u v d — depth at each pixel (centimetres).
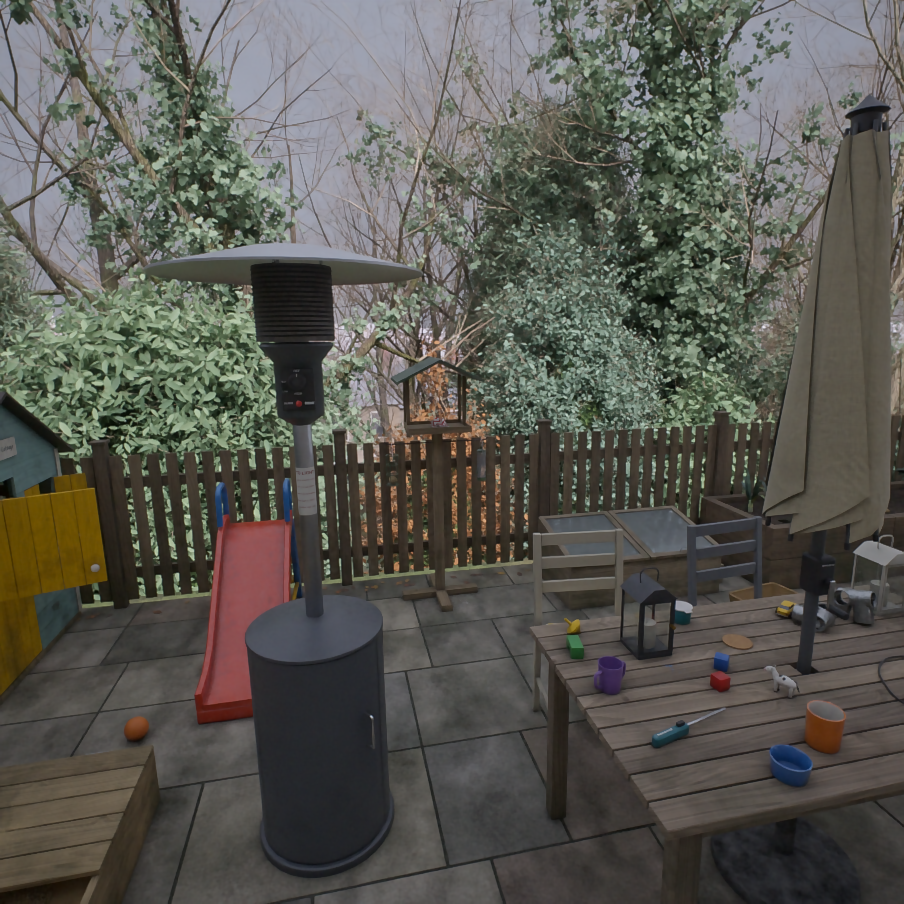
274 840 198.8
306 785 188.8
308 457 188.5
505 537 440.8
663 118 795.9
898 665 182.2
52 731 268.4
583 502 449.3
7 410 308.7
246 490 393.2
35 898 175.0
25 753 254.4
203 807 223.8
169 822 217.1
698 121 839.5
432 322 1137.4
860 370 151.7
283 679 181.9
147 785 215.1
